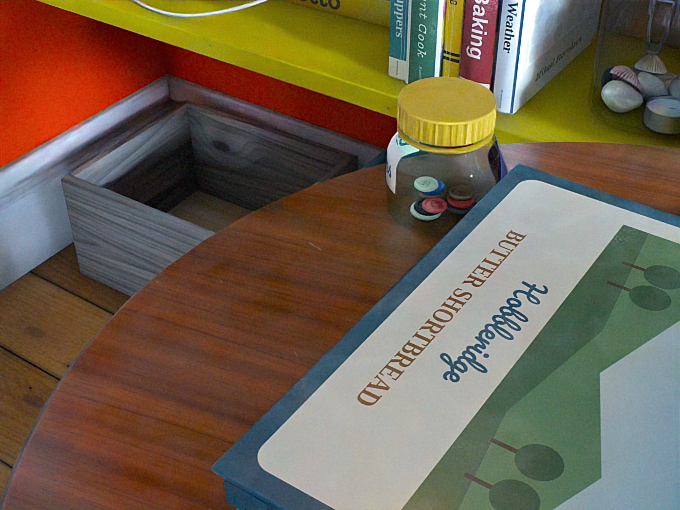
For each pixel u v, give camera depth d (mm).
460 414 368
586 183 630
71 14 1327
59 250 1436
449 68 866
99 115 1428
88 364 500
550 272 436
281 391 484
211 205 1519
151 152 1424
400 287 428
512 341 400
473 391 378
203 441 458
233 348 509
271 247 577
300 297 541
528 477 344
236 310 532
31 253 1391
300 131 1408
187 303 537
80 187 1282
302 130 1407
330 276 555
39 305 1339
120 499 432
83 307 1336
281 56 945
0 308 1335
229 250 575
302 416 368
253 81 1429
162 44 1498
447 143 548
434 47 858
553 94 883
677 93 835
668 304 418
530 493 339
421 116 545
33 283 1377
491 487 341
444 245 452
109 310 1331
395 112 890
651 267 438
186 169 1510
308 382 382
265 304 536
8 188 1314
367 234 587
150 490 436
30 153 1344
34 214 1369
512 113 856
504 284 429
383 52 951
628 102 830
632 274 434
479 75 847
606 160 652
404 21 870
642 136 824
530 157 655
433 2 834
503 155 657
